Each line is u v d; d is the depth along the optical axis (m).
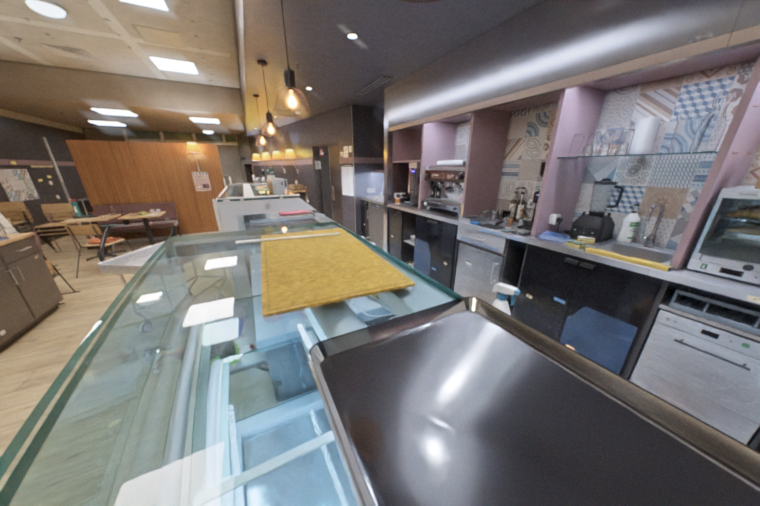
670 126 1.602
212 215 6.161
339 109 4.527
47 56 4.039
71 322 2.708
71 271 4.055
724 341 1.217
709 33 1.093
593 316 1.669
